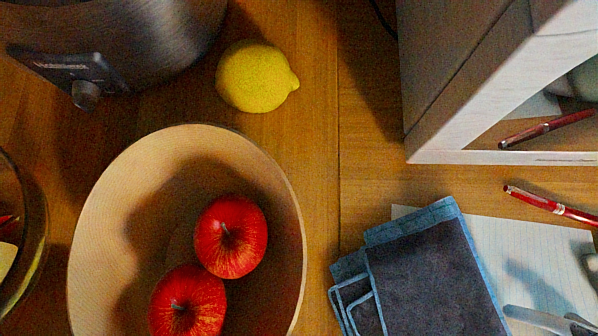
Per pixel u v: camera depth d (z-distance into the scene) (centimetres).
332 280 36.2
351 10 44.4
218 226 29.8
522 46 17.2
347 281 34.3
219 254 28.7
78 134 40.7
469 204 38.0
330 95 41.5
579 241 36.8
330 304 35.6
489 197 38.1
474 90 22.3
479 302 32.0
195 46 37.9
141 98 41.7
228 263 28.6
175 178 35.7
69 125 41.0
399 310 32.4
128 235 34.1
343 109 41.0
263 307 32.7
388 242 35.2
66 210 38.4
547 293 35.5
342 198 38.3
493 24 20.4
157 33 32.6
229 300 35.2
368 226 37.5
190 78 42.3
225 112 41.1
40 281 36.5
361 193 38.5
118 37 30.6
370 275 33.6
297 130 40.4
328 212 38.0
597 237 36.9
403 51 39.0
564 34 16.5
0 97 42.0
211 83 42.1
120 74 35.6
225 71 35.5
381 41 43.2
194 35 36.5
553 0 15.3
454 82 25.4
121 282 32.8
